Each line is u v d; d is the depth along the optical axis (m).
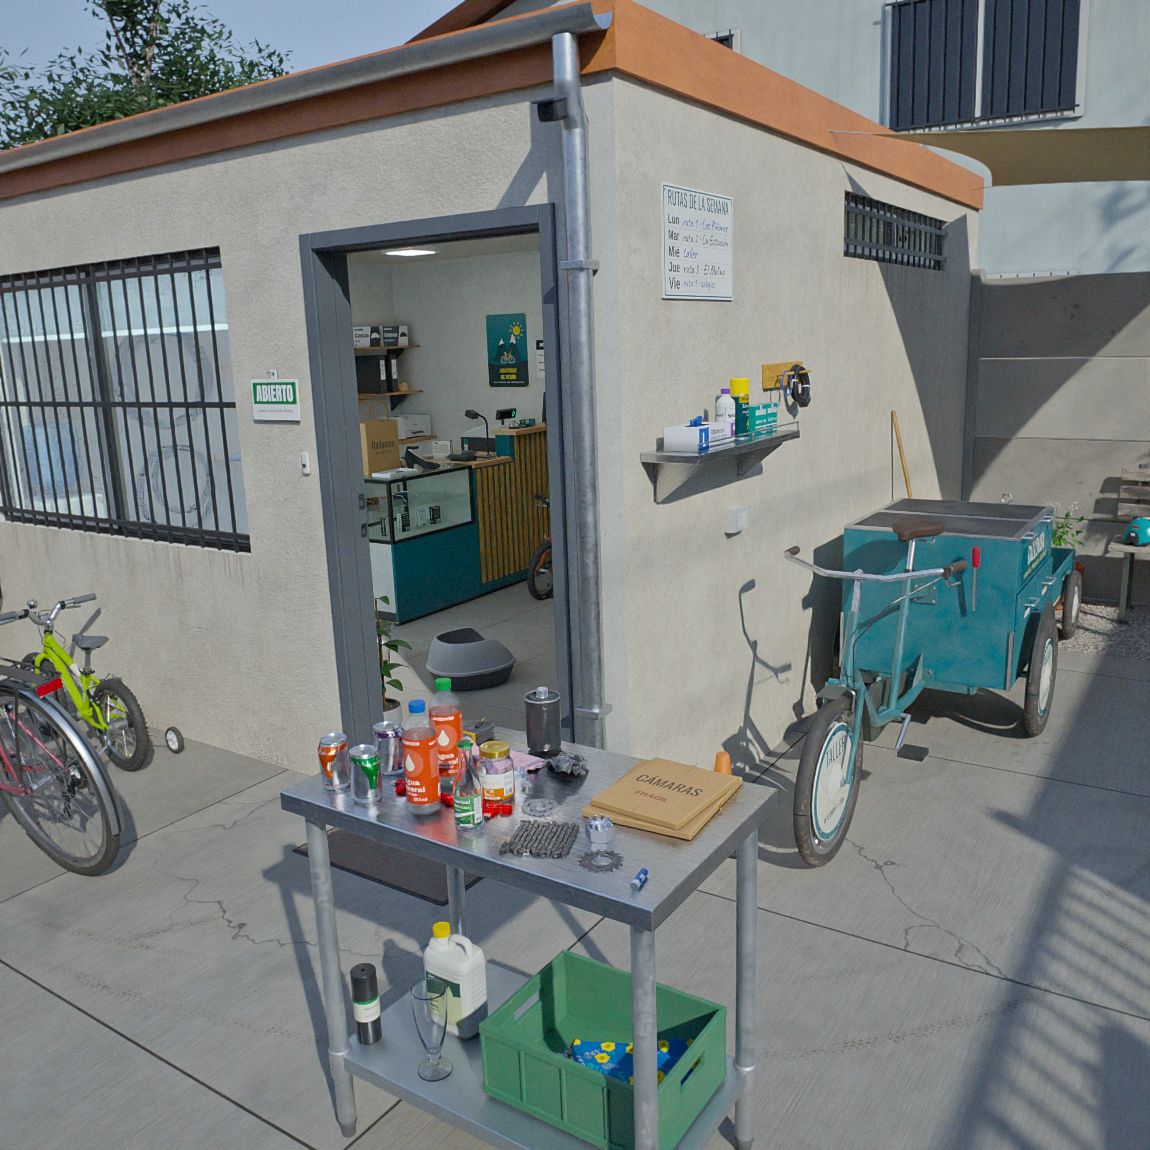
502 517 6.997
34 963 2.894
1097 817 3.548
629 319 2.964
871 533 4.146
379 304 8.872
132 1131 2.250
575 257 2.860
